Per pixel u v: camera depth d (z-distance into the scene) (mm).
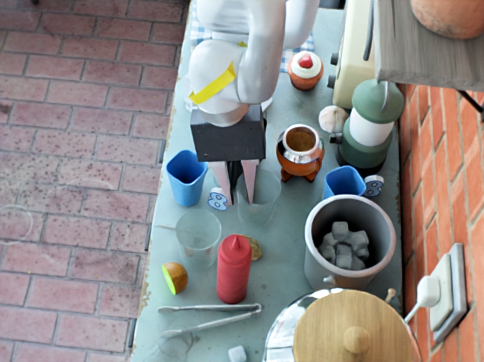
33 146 2439
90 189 2365
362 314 820
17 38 2678
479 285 906
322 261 1164
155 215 1350
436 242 1129
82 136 2468
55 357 2072
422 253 1207
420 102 1327
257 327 1249
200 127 1085
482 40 790
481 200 934
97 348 2094
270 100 1493
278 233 1344
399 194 1401
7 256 2225
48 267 2214
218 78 988
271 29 976
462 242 996
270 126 1467
